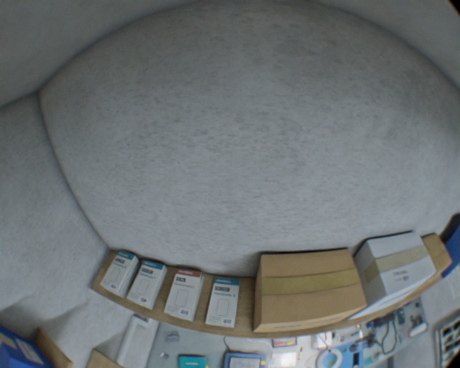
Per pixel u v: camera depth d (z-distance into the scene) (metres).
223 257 0.514
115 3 0.101
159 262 0.631
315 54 0.184
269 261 0.421
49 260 0.337
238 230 0.426
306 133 0.262
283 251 0.454
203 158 0.324
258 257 0.487
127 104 0.279
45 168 0.359
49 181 0.380
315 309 0.281
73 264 0.451
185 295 0.478
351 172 0.283
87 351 0.320
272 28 0.175
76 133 0.334
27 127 0.259
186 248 0.519
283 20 0.163
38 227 0.317
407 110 0.172
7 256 0.159
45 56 0.123
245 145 0.296
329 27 0.149
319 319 0.269
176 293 0.484
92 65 0.229
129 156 0.349
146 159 0.346
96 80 0.250
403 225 0.330
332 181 0.303
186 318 0.416
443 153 0.164
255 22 0.174
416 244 0.274
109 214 0.503
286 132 0.269
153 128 0.303
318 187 0.317
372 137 0.232
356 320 0.319
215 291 0.517
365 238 0.383
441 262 0.181
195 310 0.464
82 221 0.538
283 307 0.305
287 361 0.698
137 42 0.206
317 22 0.150
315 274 0.362
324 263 0.383
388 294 0.207
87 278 0.508
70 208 0.479
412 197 0.270
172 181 0.369
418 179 0.237
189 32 0.195
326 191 0.319
